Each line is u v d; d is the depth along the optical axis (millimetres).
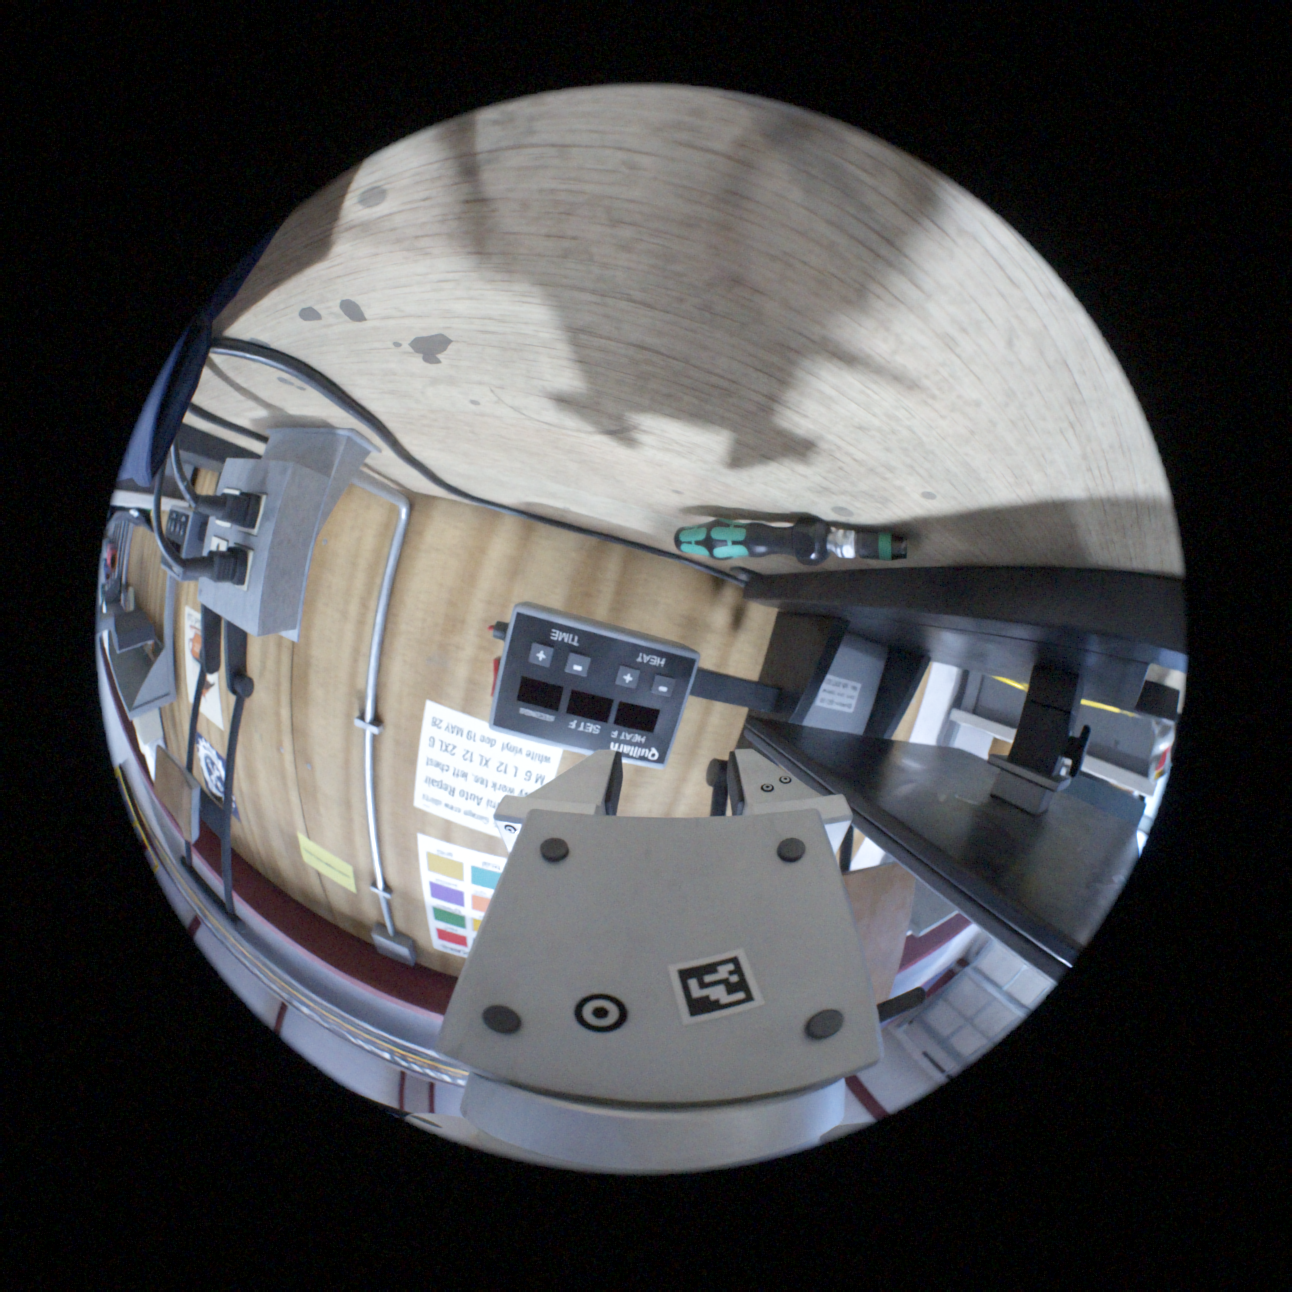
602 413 144
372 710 460
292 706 439
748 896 56
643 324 79
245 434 152
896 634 312
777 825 73
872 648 443
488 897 531
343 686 459
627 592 523
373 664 452
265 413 131
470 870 521
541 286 65
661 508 278
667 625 536
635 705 353
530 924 50
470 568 483
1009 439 54
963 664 326
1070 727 116
